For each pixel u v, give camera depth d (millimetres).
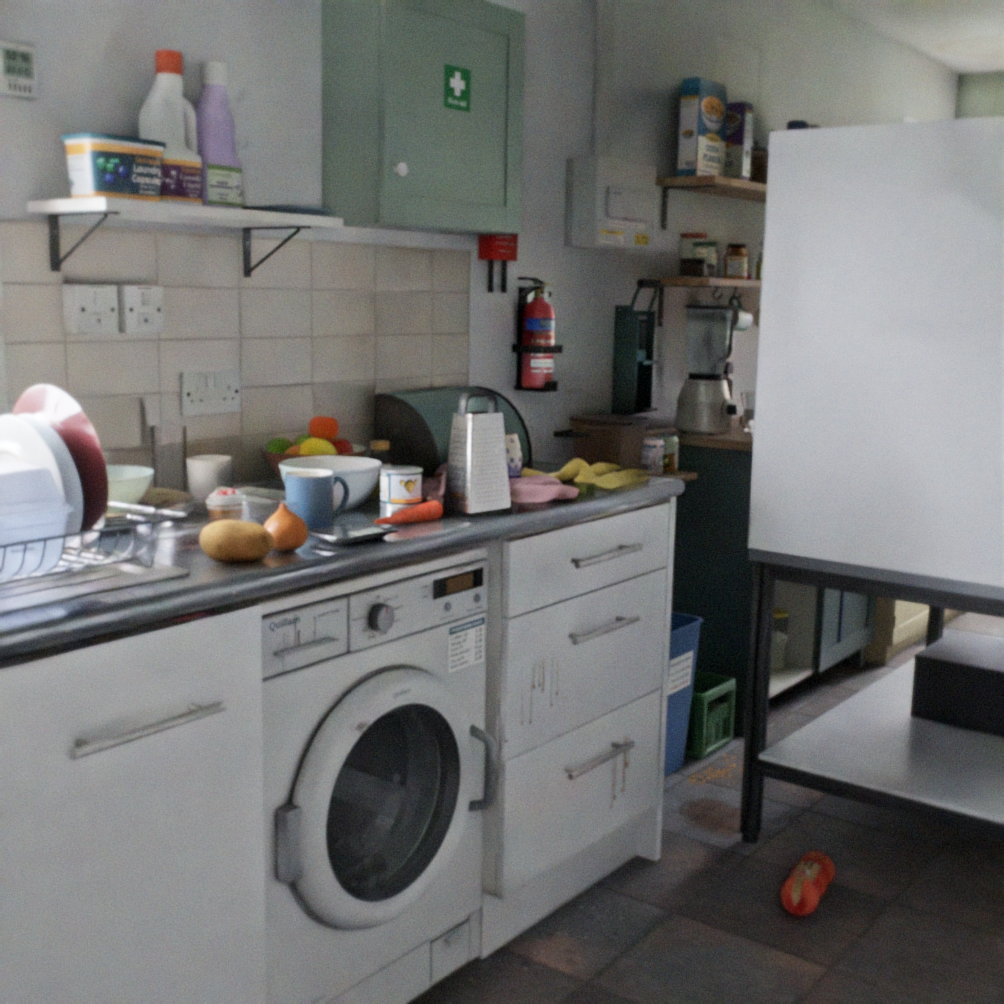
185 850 1744
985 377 2522
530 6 3136
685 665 3389
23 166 2083
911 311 2598
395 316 2856
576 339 3481
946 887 2807
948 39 5046
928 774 2861
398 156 2553
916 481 2636
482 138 2773
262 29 2457
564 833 2564
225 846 1805
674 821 3132
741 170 3797
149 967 1717
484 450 2250
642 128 3629
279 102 2514
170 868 1726
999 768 2907
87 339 2212
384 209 2539
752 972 2437
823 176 2680
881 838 3056
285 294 2577
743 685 3713
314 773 1954
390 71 2505
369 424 2829
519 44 2830
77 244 2092
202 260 2395
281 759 1939
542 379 3218
